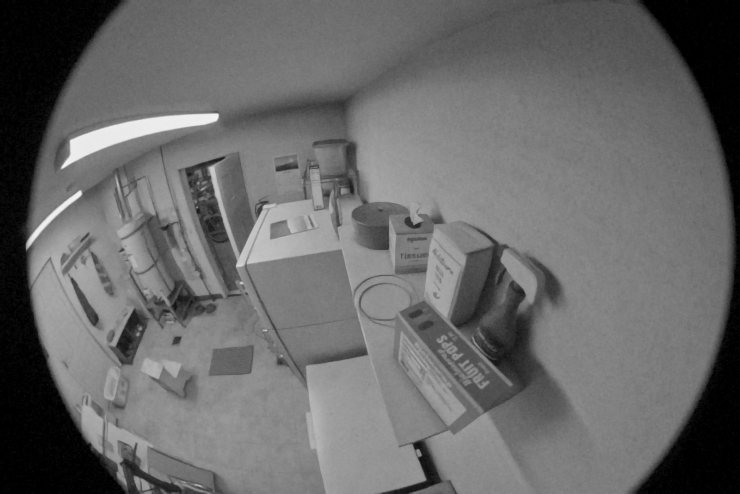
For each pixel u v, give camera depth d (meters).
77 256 0.787
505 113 0.289
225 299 2.871
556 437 0.197
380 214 0.724
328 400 1.097
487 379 0.220
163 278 1.956
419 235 0.551
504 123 0.299
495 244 0.388
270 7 0.172
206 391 1.581
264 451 1.204
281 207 1.455
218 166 1.423
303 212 1.360
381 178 1.112
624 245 0.142
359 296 0.531
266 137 2.063
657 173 0.082
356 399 1.113
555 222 0.247
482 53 0.279
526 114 0.249
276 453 1.216
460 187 0.472
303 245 1.022
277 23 0.235
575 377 0.200
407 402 0.310
